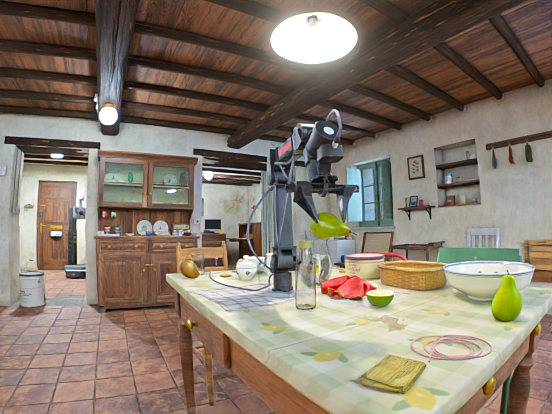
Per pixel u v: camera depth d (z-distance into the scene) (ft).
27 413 3.485
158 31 6.081
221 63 8.107
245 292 3.192
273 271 2.999
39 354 5.684
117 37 5.324
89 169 11.239
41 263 18.329
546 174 7.832
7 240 9.249
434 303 2.349
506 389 2.797
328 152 1.908
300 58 4.102
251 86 9.202
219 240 24.334
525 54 6.242
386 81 9.137
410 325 1.863
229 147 14.632
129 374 5.481
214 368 6.151
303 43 3.923
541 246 7.819
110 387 4.833
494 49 6.563
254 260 4.539
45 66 6.965
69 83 8.188
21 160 10.435
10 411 3.412
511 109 8.815
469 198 11.108
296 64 8.070
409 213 12.889
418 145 12.523
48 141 10.317
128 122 11.648
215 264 23.969
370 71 7.172
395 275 3.147
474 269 2.776
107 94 7.894
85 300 11.330
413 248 11.004
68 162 18.459
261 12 5.654
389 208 13.920
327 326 1.989
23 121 9.796
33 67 6.880
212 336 2.671
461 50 6.878
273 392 1.799
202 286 3.506
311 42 3.916
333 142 1.891
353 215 15.817
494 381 1.197
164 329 8.643
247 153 15.260
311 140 2.145
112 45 5.579
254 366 2.048
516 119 8.678
